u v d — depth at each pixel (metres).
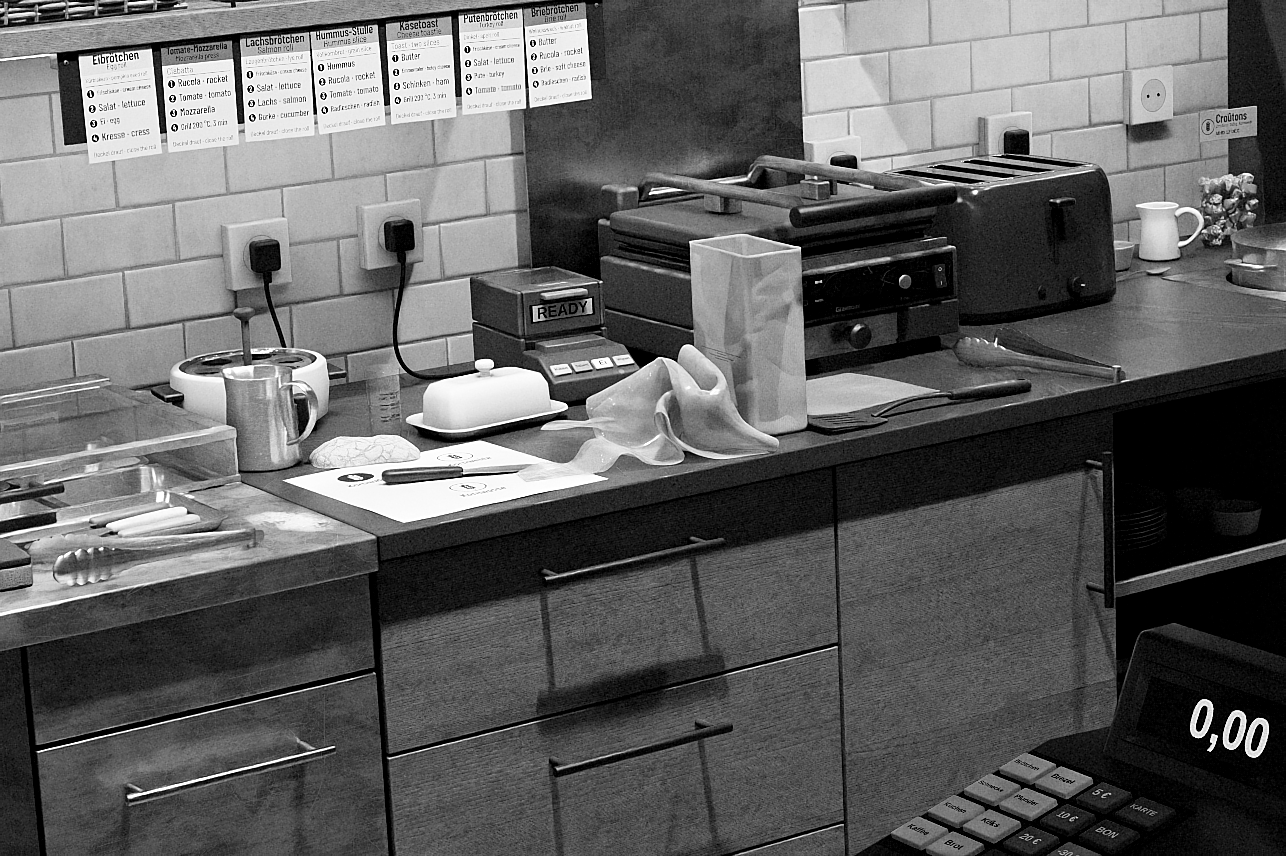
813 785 3.770
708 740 3.671
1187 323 4.247
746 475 3.614
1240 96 4.935
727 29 4.351
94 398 3.885
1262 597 4.401
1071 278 4.351
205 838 3.321
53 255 3.872
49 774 3.208
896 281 4.078
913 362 4.085
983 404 3.828
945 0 4.579
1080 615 3.967
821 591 3.728
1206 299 4.404
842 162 4.459
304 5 3.682
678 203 4.194
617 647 3.577
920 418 3.771
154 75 3.598
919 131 4.593
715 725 3.626
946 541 3.824
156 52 3.595
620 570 3.511
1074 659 3.974
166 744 3.277
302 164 4.042
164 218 3.947
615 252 4.162
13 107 3.812
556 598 3.519
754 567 3.667
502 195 4.215
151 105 3.600
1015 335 4.072
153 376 3.974
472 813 3.504
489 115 4.184
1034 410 3.842
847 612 3.756
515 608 3.491
